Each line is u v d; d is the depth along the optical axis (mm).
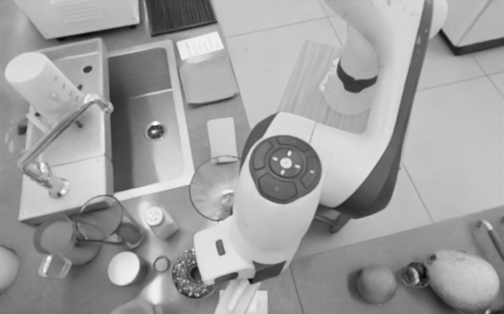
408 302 622
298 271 655
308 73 995
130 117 1091
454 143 1791
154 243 692
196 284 610
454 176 1701
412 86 313
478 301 537
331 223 1472
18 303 647
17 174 782
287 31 2240
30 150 576
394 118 324
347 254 667
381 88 329
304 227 301
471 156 1751
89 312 634
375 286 571
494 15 1800
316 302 628
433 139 1807
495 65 2033
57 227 651
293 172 272
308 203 272
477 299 537
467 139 1799
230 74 892
